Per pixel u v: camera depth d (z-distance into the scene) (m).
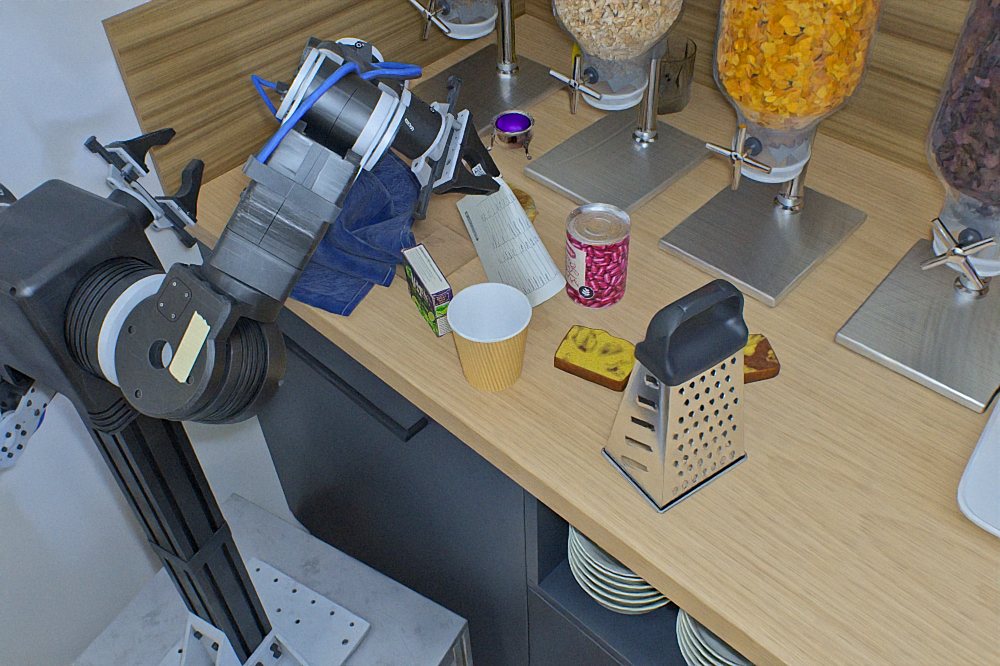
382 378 1.081
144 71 1.161
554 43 1.562
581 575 1.052
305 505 1.743
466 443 1.011
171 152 1.246
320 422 1.404
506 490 1.053
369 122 0.666
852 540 0.867
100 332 0.698
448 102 0.974
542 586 1.141
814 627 0.807
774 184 1.231
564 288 1.129
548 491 0.932
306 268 1.160
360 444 1.327
